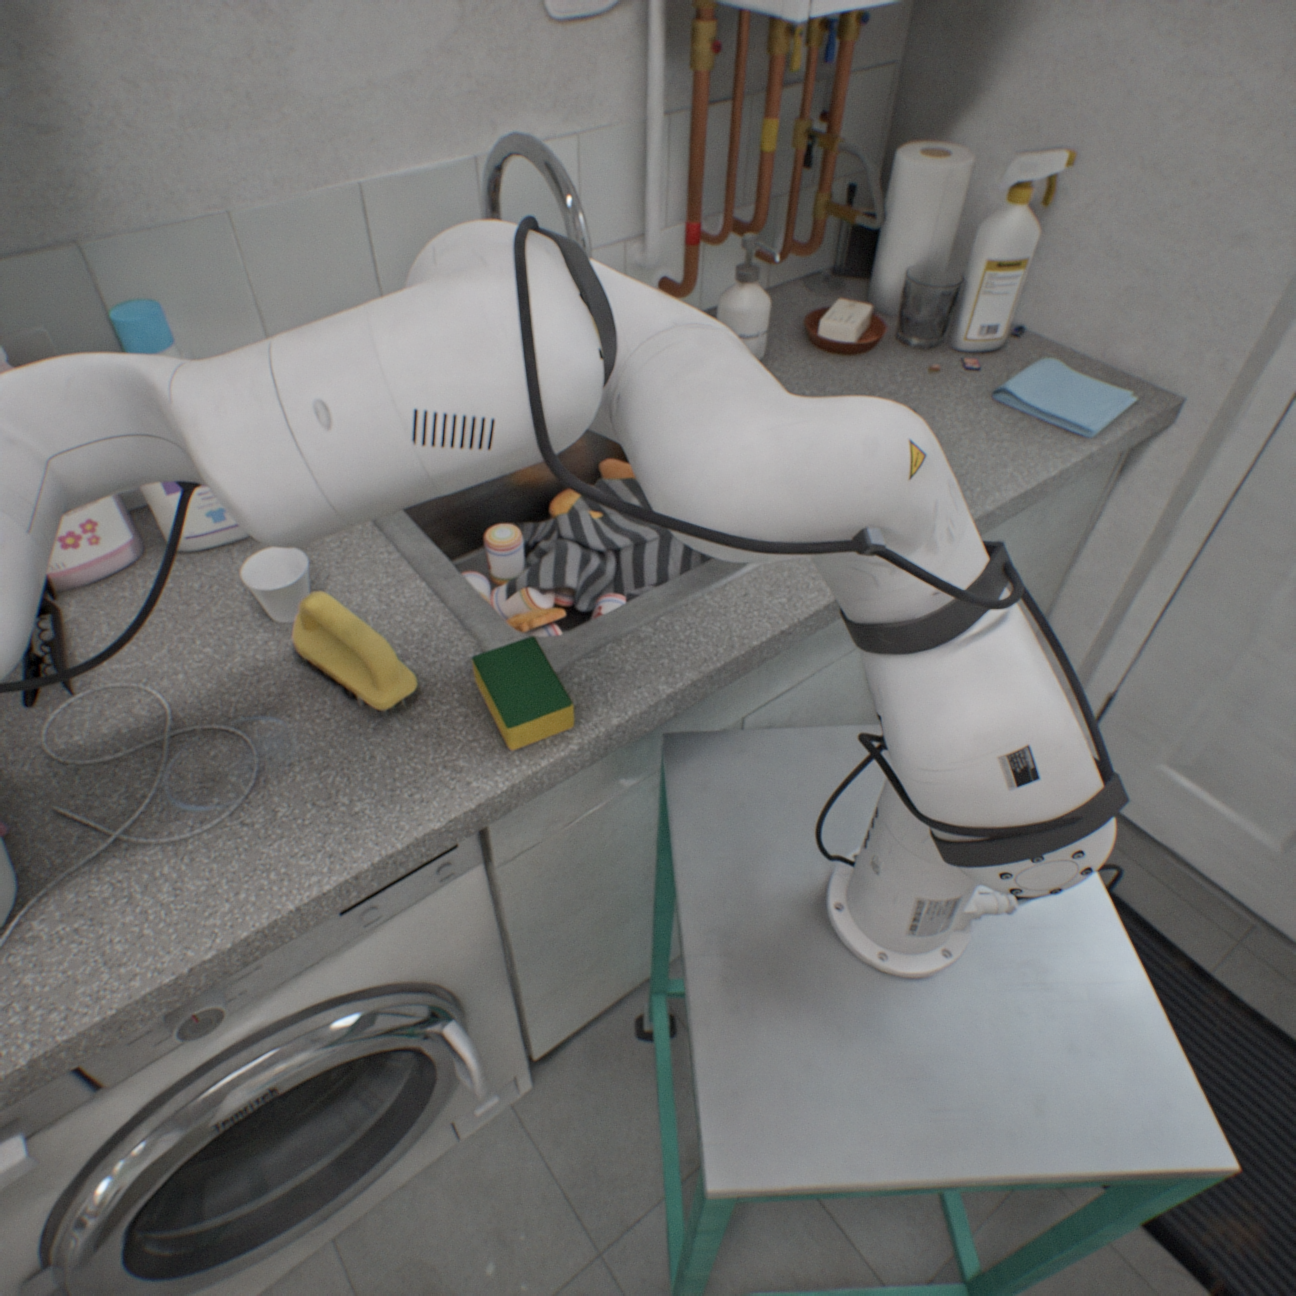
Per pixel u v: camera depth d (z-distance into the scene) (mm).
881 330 1344
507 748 807
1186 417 1272
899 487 392
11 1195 773
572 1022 1328
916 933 722
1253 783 1541
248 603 944
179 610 937
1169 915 1656
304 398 339
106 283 908
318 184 982
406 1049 976
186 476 436
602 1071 1461
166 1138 806
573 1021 1328
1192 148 1129
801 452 363
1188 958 1587
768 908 792
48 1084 712
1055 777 453
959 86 1335
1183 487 1350
